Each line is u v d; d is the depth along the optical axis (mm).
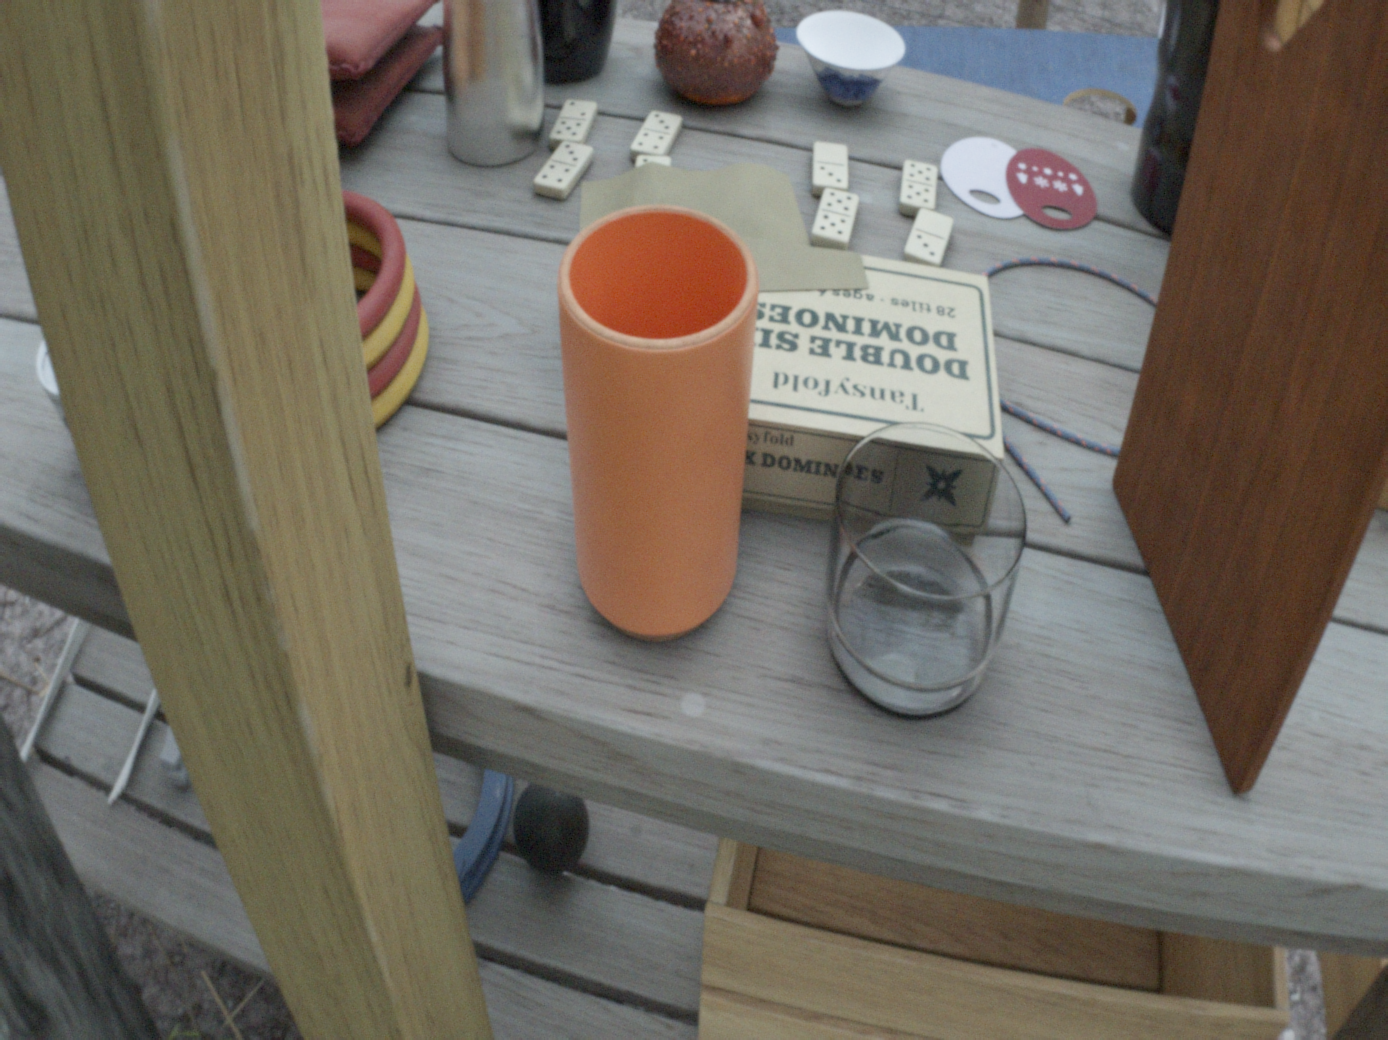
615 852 1084
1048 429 593
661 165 721
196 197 258
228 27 257
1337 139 350
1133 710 483
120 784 1064
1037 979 726
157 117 241
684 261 465
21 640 1442
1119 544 546
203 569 333
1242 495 441
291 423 329
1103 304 672
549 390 599
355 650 399
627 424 420
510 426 587
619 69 827
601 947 1021
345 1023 511
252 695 365
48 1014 366
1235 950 809
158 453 308
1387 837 437
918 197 716
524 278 659
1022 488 567
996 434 515
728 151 757
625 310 475
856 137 776
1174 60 669
